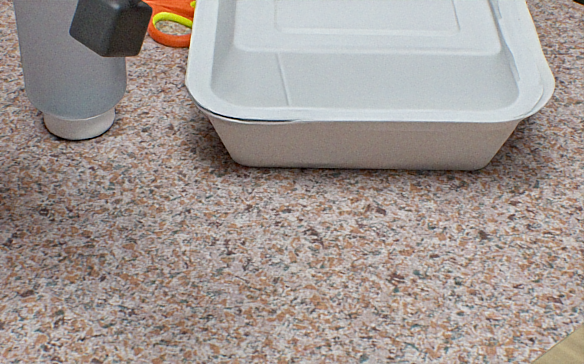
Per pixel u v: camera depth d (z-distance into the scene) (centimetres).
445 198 72.9
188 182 73.8
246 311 64.3
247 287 65.9
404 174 74.9
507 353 62.1
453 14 74.5
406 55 70.6
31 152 76.1
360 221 70.9
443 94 71.1
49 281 66.0
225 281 66.3
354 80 70.9
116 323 63.4
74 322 63.4
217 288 65.8
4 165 74.9
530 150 77.3
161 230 69.9
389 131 71.4
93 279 66.2
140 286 65.8
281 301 65.0
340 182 74.1
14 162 75.1
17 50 86.5
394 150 73.2
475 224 70.9
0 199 72.0
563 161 76.4
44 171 74.4
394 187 73.8
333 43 71.8
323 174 74.7
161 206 71.7
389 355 61.8
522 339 63.0
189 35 87.3
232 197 72.6
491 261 68.1
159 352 61.7
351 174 74.8
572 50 88.0
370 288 66.1
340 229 70.3
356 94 71.0
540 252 68.9
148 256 67.9
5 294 65.1
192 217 70.9
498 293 65.9
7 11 91.2
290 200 72.5
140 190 73.0
